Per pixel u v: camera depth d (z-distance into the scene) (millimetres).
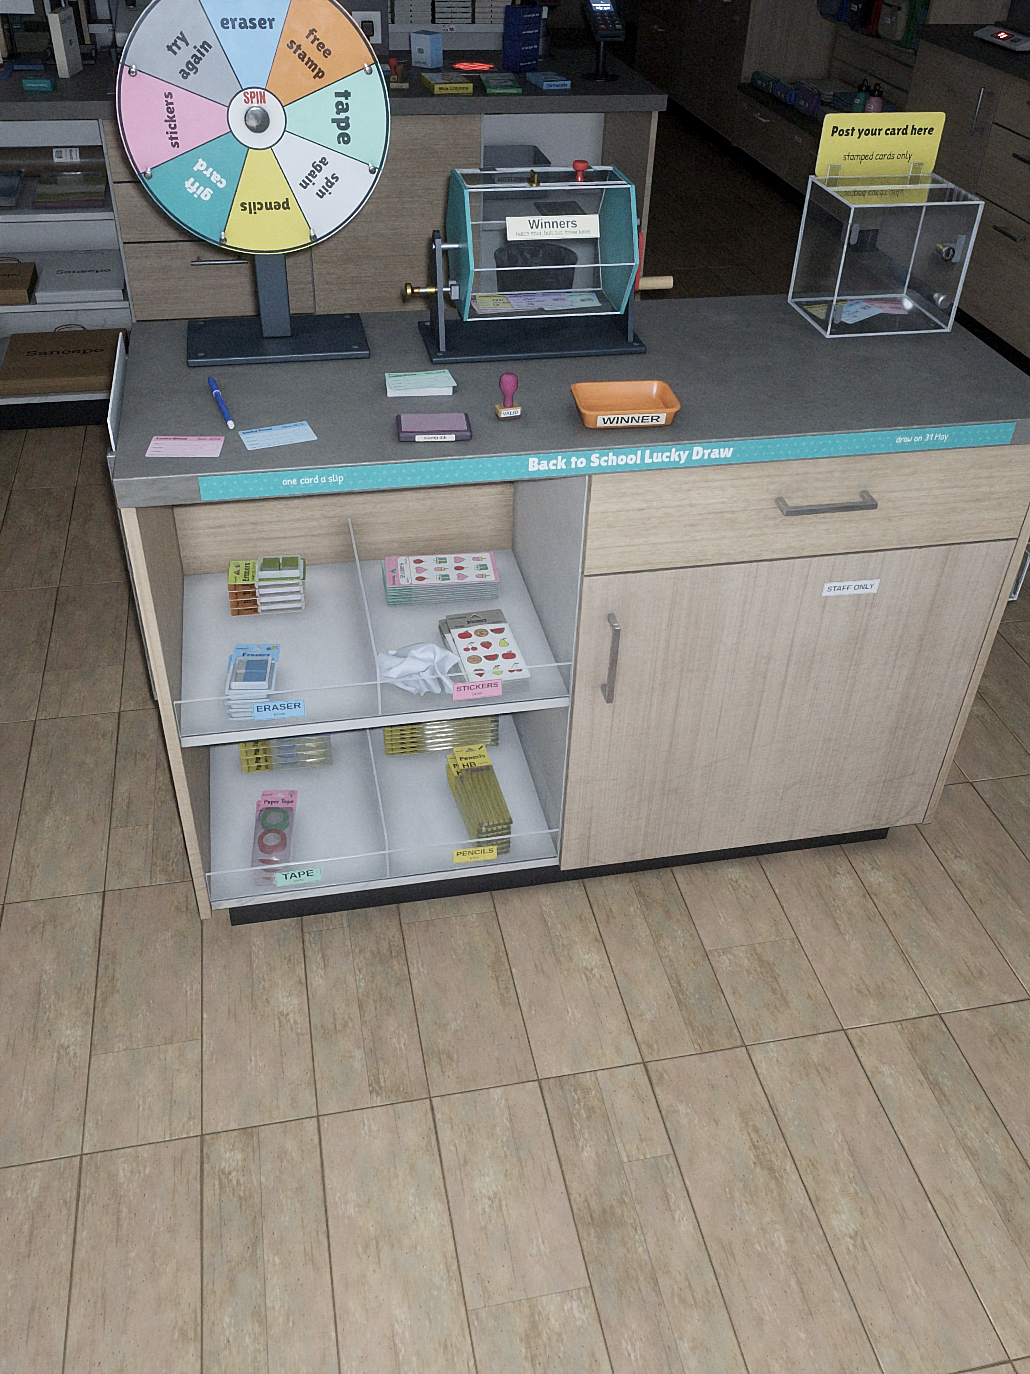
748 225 5317
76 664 2606
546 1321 1532
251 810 2107
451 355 1722
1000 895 2147
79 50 3215
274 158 1581
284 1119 1749
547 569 1886
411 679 1740
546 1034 1881
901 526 1729
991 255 4041
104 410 3514
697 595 1729
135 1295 1543
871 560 1756
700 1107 1786
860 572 1766
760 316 1913
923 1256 1616
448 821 2100
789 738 1950
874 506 1650
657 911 2091
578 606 1717
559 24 9217
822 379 1720
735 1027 1902
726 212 5465
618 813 1975
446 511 2090
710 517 1650
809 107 5303
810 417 1616
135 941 2002
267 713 1723
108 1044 1841
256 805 2061
